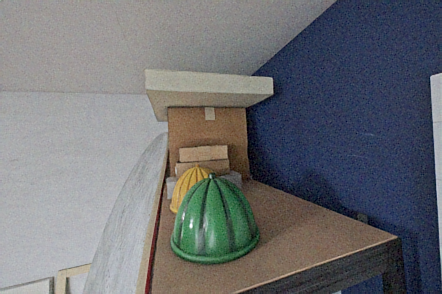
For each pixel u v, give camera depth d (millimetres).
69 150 1112
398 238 325
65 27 542
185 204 340
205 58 791
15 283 1003
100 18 514
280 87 768
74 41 612
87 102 1155
